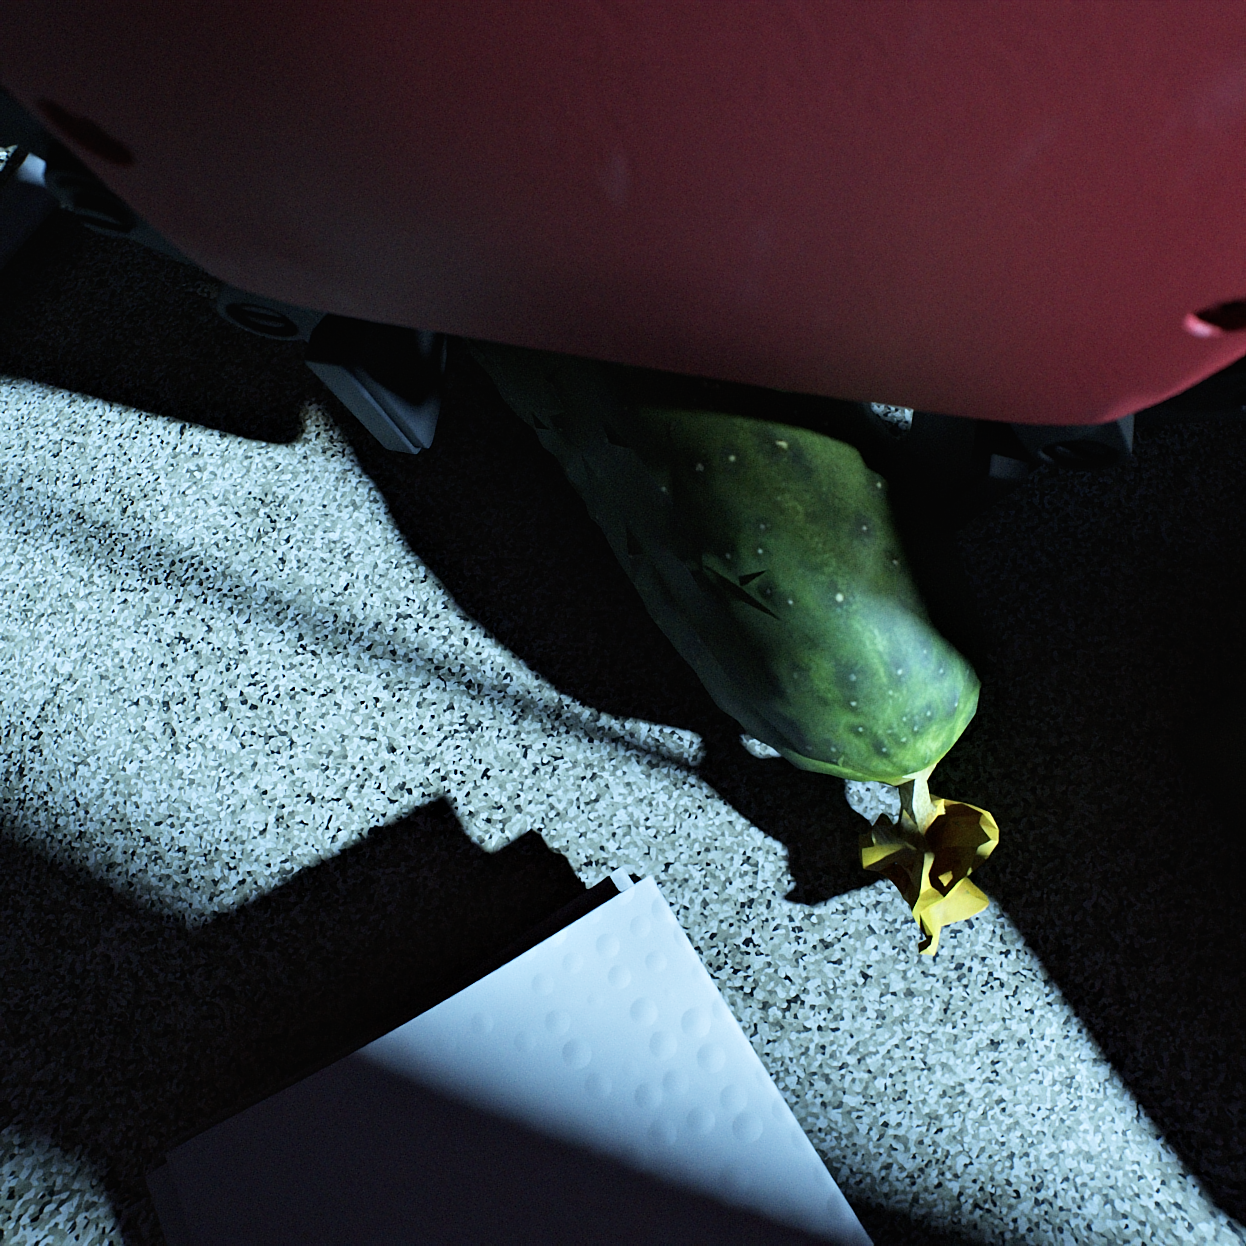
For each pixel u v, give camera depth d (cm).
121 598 17.2
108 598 17.2
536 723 16.1
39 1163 14.5
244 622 16.9
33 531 17.8
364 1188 11.9
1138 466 16.9
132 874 15.7
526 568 17.0
